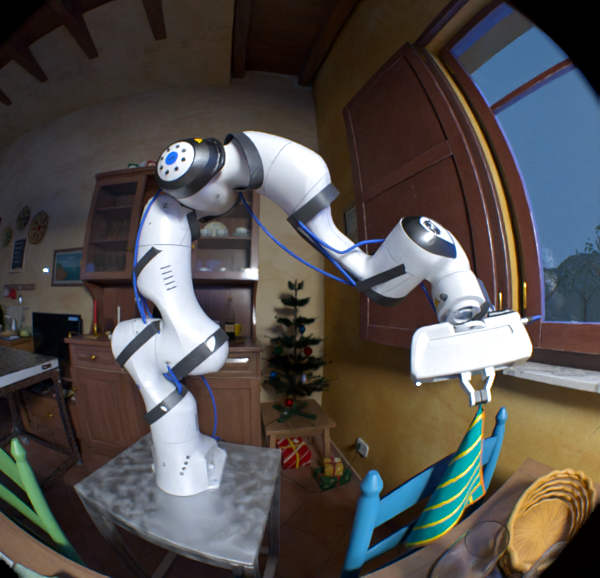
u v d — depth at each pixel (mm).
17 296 1314
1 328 1124
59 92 981
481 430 194
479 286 272
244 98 1791
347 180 1397
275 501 541
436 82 431
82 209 1498
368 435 1089
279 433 1217
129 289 1581
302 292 1840
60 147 1397
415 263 303
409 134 629
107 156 1537
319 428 1261
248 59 1602
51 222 1420
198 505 333
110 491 294
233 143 324
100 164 1525
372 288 384
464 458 191
